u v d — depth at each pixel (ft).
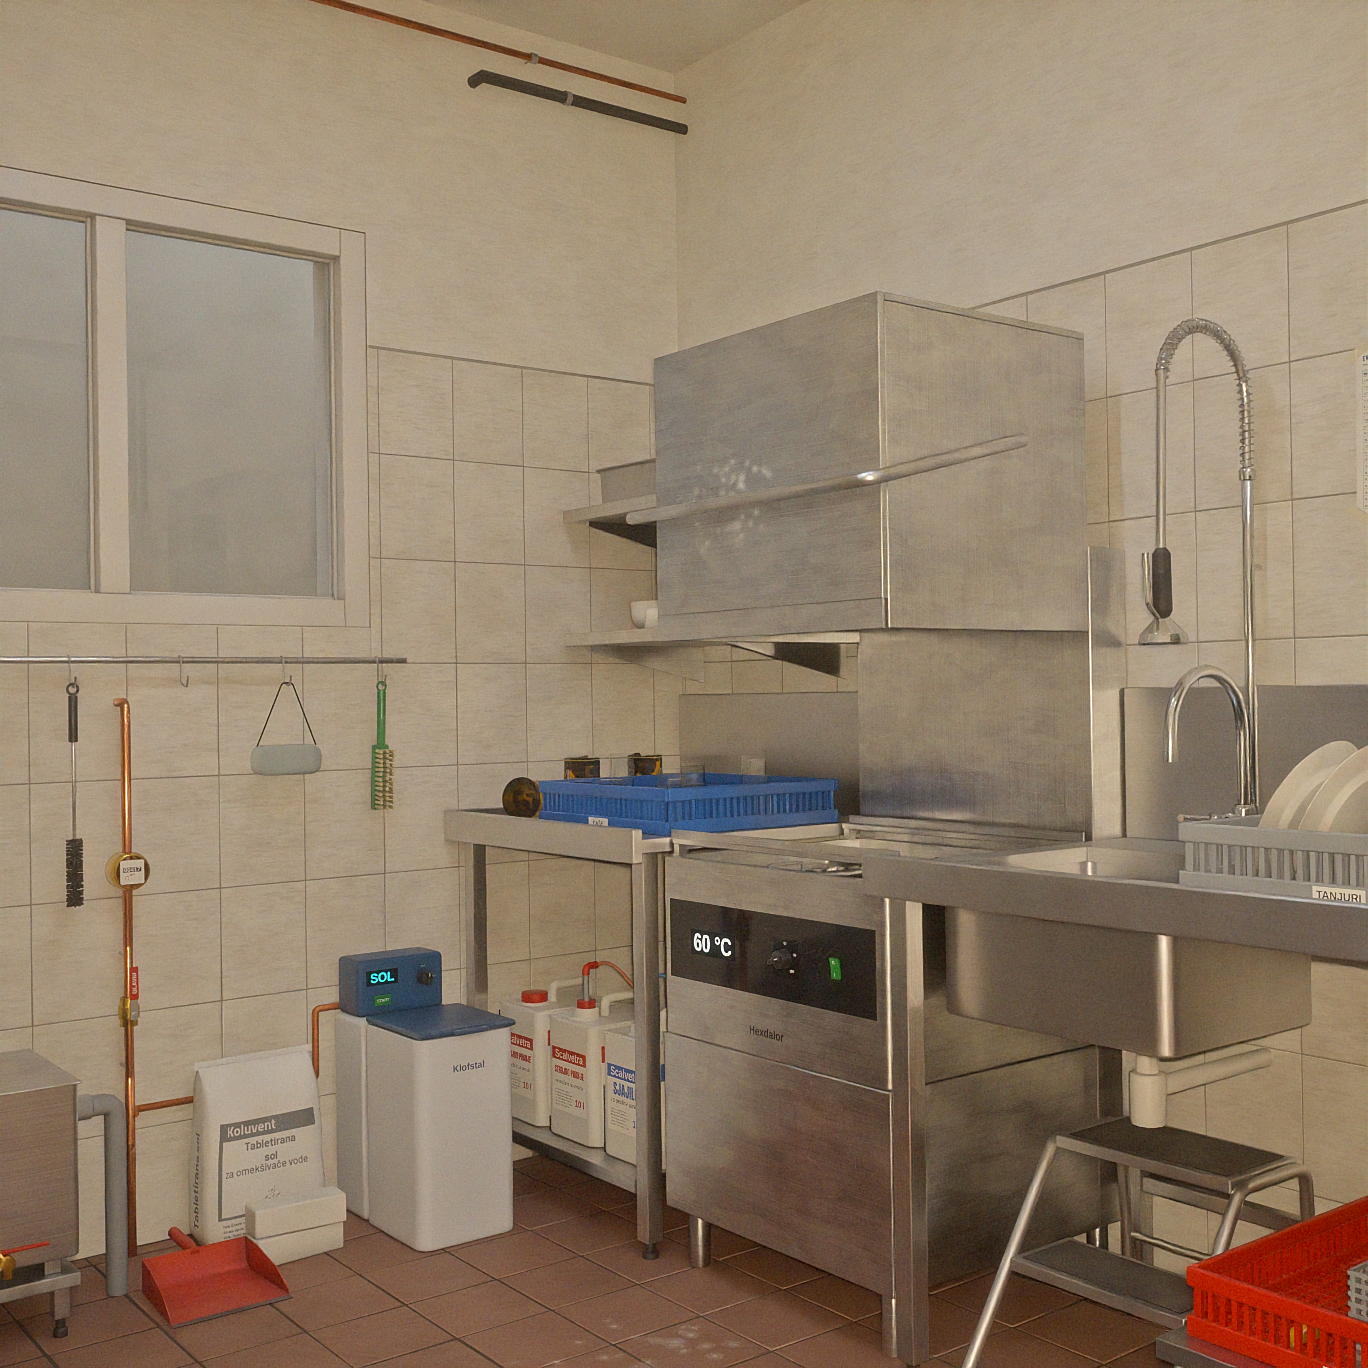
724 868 10.053
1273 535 9.429
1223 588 9.702
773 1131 9.687
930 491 9.147
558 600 13.305
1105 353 10.403
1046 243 10.782
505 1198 11.220
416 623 12.475
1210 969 7.835
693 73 13.915
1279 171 9.378
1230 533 9.661
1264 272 9.463
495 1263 10.625
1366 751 7.089
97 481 11.013
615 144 13.738
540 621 13.190
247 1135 11.006
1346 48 9.035
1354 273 9.007
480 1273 10.450
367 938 12.176
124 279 11.119
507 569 12.999
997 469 9.509
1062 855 9.500
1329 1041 9.164
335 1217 10.893
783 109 12.955
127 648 11.076
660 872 13.922
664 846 10.640
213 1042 11.414
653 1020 10.664
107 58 11.050
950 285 11.492
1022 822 10.489
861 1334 9.368
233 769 11.536
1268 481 9.452
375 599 12.259
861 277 12.235
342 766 12.068
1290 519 9.340
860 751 11.724
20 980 10.603
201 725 11.394
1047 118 10.767
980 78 11.247
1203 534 9.813
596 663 13.541
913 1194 8.651
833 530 9.216
